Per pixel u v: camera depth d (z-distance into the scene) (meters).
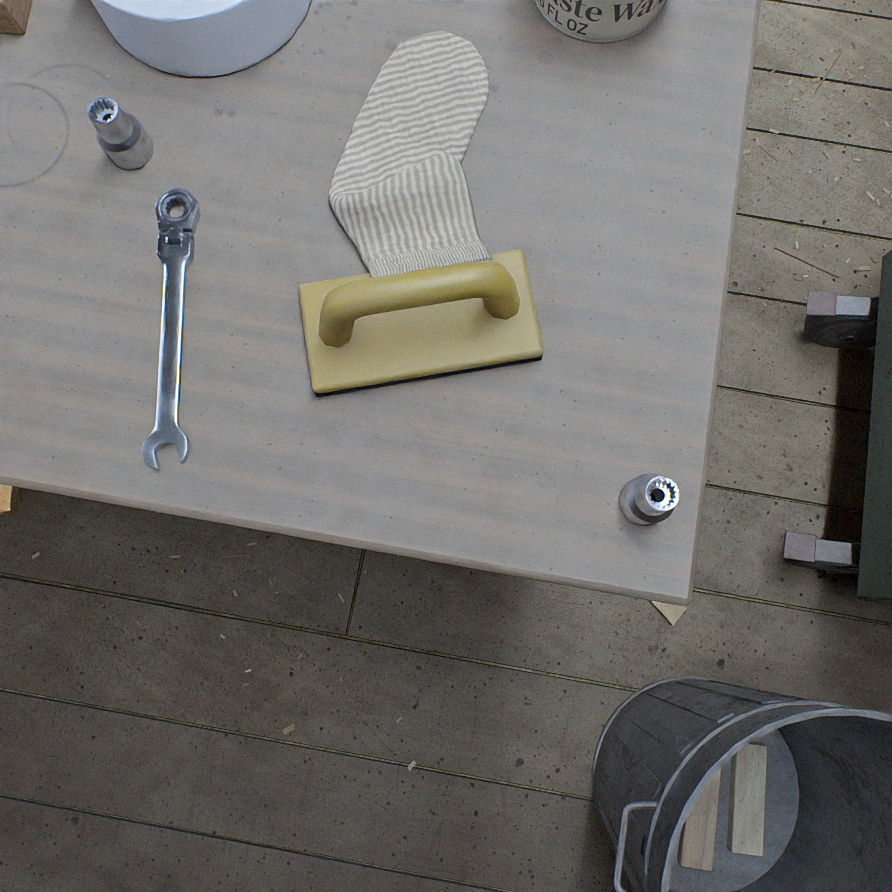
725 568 1.278
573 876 1.186
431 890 1.180
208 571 1.270
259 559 1.274
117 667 1.240
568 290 0.478
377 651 1.248
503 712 1.232
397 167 0.484
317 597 1.263
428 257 0.461
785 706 0.827
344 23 0.513
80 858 1.185
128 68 0.505
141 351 0.468
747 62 0.509
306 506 0.451
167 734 1.221
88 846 1.188
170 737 1.220
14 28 0.502
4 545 1.275
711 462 1.312
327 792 1.206
